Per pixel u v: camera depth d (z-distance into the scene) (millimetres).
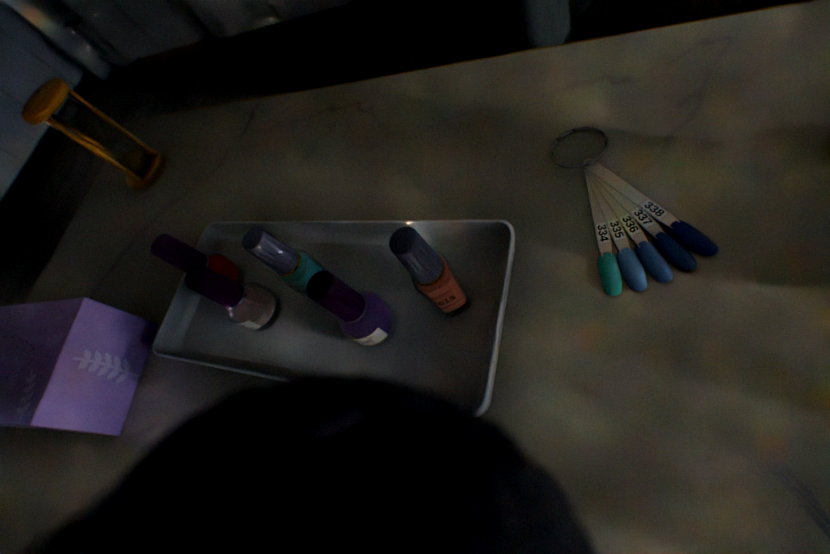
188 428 67
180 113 581
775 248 241
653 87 314
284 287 370
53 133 2696
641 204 278
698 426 222
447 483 54
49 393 333
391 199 369
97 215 554
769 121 271
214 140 519
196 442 61
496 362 267
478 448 64
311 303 351
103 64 2820
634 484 222
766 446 208
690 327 241
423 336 299
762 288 236
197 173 504
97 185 588
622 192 286
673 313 248
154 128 592
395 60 1733
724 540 200
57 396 338
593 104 328
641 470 223
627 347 250
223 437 60
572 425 244
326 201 399
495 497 56
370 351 311
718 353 231
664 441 225
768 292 234
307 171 428
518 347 275
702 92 297
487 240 309
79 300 363
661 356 241
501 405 264
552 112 340
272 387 72
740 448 212
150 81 2568
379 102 428
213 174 490
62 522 363
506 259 279
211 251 421
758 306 233
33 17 2487
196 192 488
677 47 320
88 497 363
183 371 381
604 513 222
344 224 350
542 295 282
